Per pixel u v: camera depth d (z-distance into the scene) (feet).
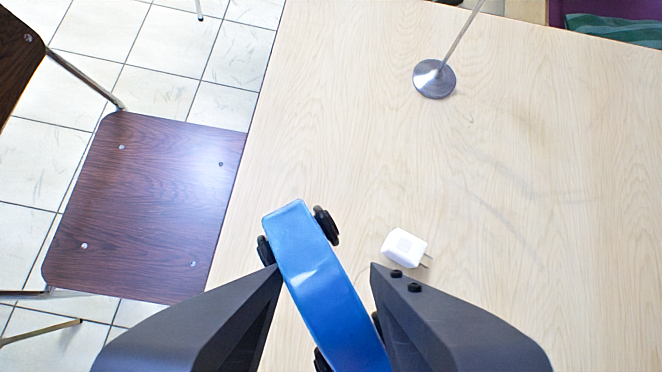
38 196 3.678
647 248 1.494
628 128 1.667
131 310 3.434
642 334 1.384
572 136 1.628
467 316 0.274
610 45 1.810
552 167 1.570
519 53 1.744
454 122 1.596
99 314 3.400
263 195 1.419
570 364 1.328
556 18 3.148
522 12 4.058
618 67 1.772
